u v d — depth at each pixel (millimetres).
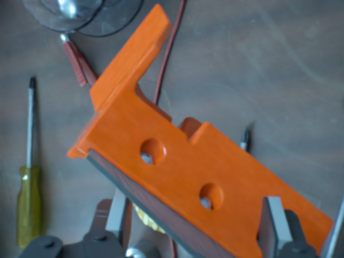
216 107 506
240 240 250
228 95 497
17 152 654
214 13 486
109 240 208
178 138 256
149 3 517
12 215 684
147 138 250
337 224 462
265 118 484
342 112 449
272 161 491
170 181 246
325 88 452
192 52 506
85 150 236
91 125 247
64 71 588
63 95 597
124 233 224
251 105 488
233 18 478
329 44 442
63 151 616
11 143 655
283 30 458
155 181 242
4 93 642
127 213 233
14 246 696
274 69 470
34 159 642
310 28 447
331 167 465
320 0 438
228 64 490
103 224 227
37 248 201
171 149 253
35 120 627
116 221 222
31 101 614
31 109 616
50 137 621
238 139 503
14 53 619
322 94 454
